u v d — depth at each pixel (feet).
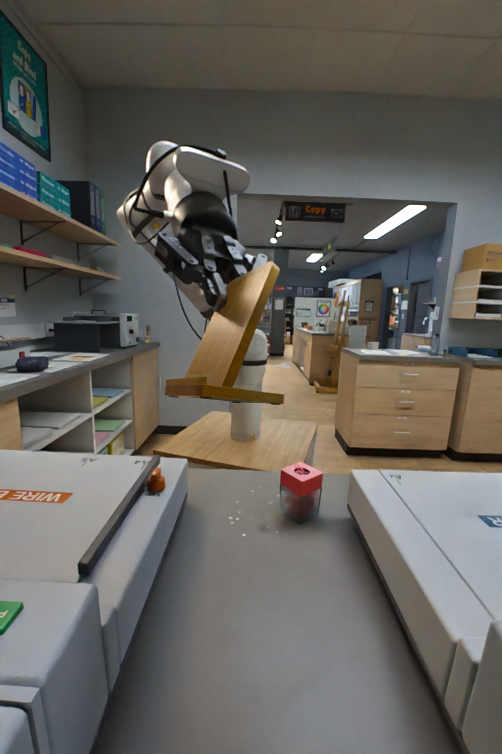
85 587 0.655
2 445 3.771
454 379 8.646
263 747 0.705
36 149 6.812
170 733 0.724
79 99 8.386
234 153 8.817
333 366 18.319
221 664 0.881
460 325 9.639
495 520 1.164
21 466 1.441
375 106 8.544
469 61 7.174
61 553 0.939
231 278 1.185
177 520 1.410
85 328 6.898
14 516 1.094
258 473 1.976
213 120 8.662
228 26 6.560
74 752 0.573
